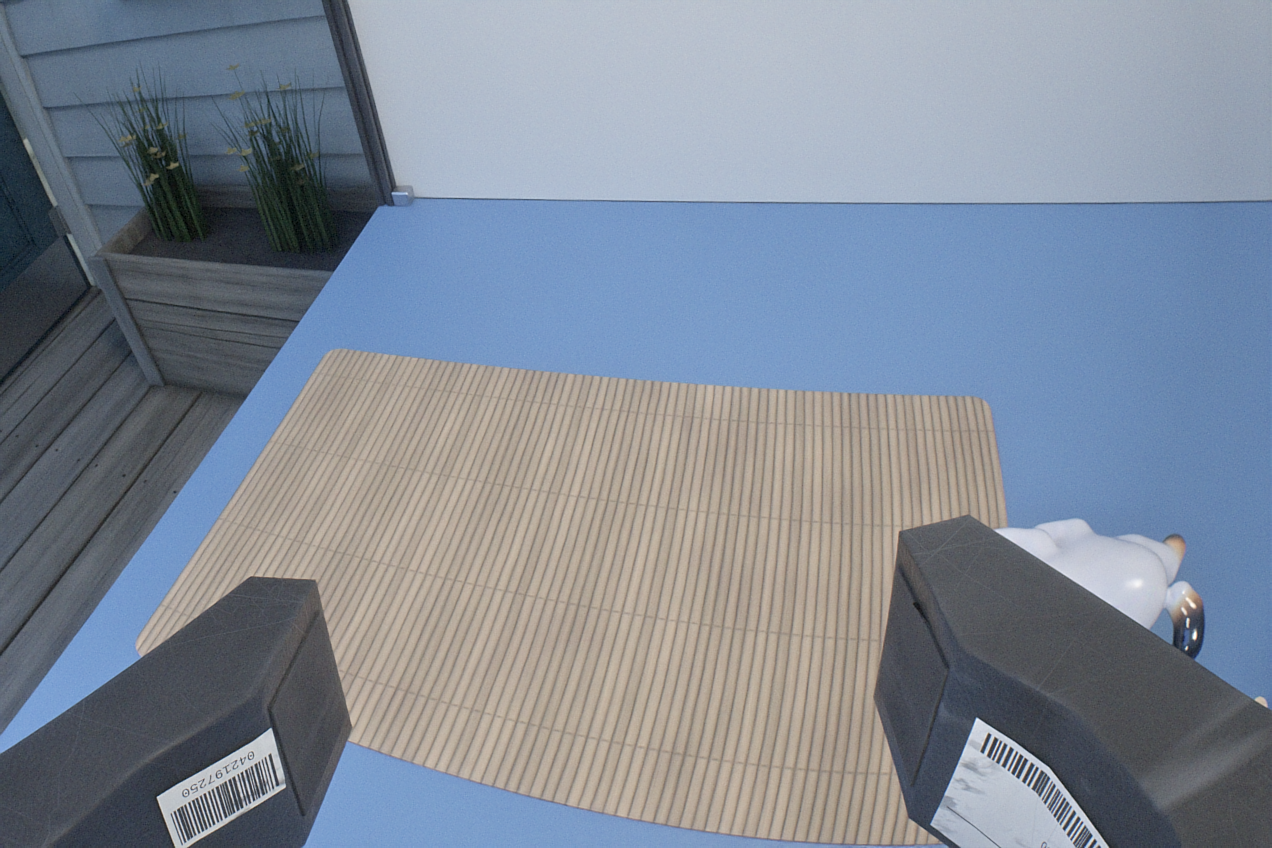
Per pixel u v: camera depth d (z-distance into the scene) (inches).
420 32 30.91
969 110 21.78
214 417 67.19
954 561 2.22
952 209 23.31
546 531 18.72
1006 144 21.50
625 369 22.89
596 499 19.06
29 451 69.18
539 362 24.35
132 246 70.56
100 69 73.02
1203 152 16.76
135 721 2.62
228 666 2.89
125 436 67.88
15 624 51.75
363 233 34.01
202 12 63.72
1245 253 14.53
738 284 24.33
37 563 56.80
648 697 13.99
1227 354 12.63
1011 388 16.53
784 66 24.64
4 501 63.95
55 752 2.46
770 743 12.00
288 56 62.27
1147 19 16.62
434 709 15.36
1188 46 15.90
